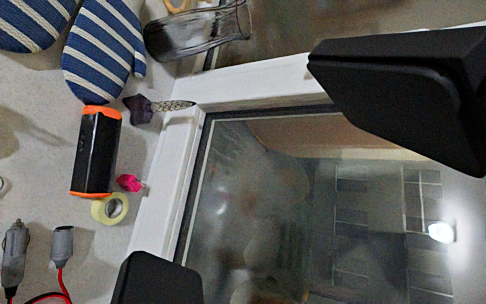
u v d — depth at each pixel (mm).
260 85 379
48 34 281
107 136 323
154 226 376
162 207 382
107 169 324
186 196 410
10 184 266
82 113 325
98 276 366
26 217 280
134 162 423
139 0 401
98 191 313
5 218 262
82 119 320
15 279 258
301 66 357
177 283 78
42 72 291
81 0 332
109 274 383
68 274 325
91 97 330
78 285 338
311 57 60
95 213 347
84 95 321
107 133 323
